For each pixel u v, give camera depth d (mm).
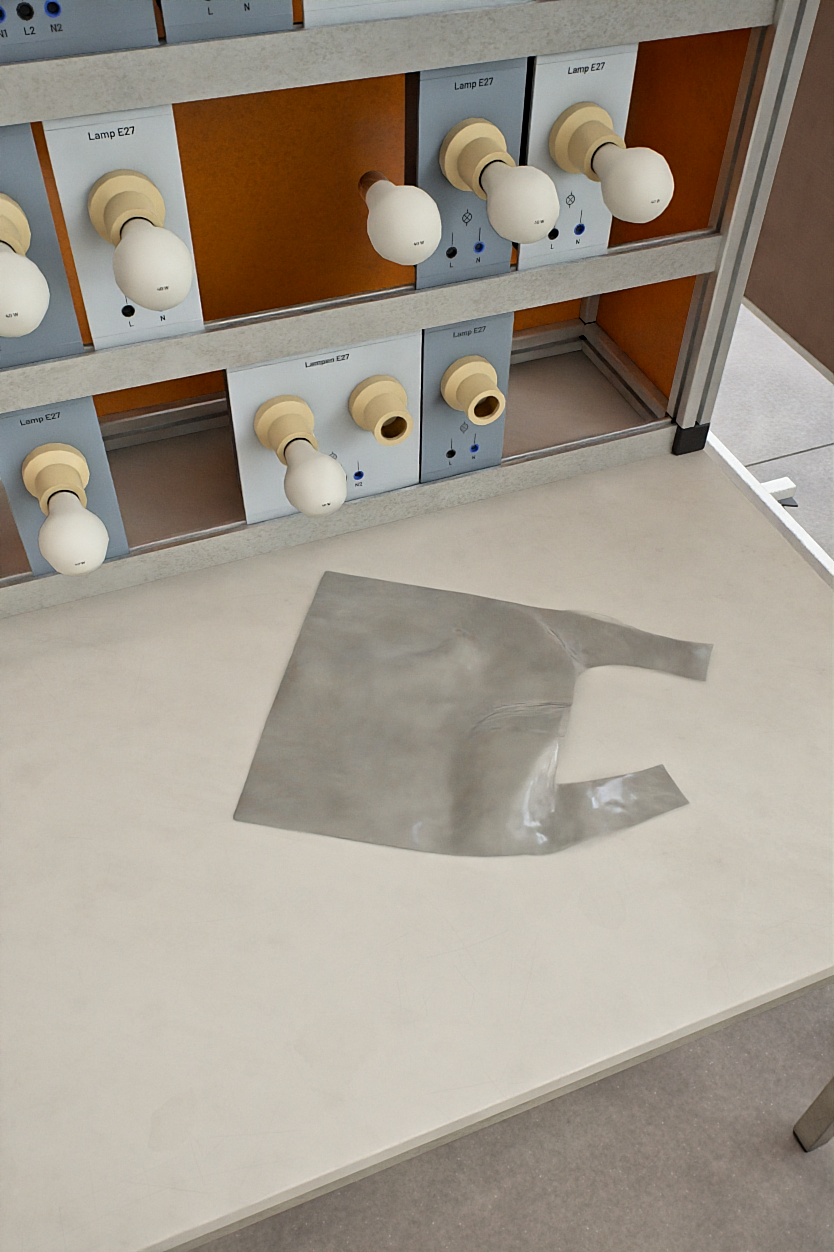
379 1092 797
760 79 1006
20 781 979
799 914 901
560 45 913
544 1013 840
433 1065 811
